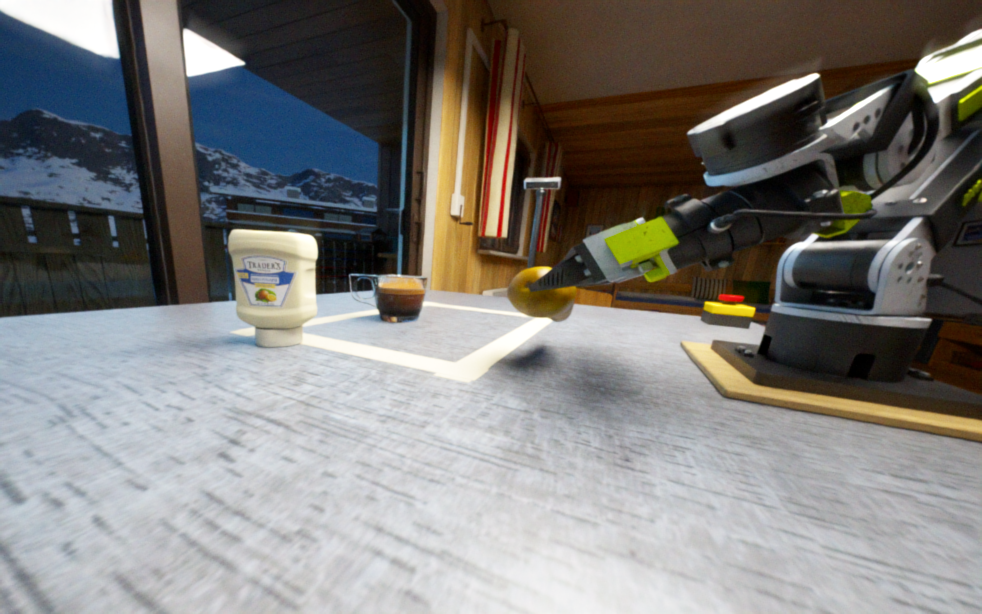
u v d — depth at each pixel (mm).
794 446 182
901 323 240
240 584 88
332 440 160
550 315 281
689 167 3577
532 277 268
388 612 84
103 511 110
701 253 227
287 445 154
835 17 1463
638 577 97
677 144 2975
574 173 4054
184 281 671
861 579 101
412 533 108
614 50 1768
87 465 132
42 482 121
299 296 303
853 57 1711
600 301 3082
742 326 619
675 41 1673
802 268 275
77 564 91
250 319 301
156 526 105
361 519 113
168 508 113
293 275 297
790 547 112
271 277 294
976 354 2612
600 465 153
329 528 108
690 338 485
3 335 297
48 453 138
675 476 148
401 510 118
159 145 597
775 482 148
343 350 314
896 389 235
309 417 181
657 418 207
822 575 102
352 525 110
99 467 131
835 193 182
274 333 307
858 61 1739
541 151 2857
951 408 220
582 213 4810
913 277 243
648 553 106
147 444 148
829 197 183
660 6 1461
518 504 124
